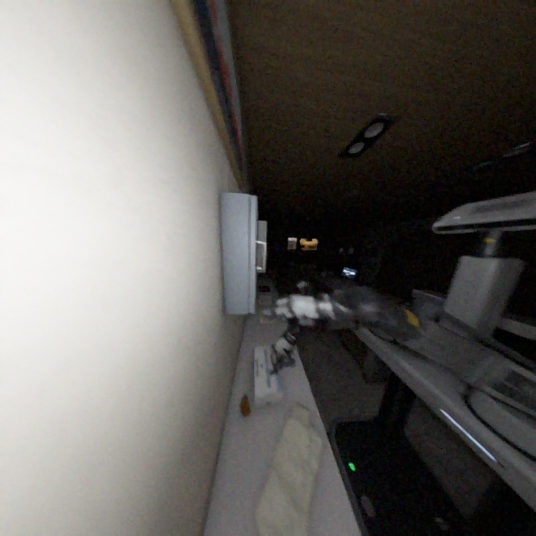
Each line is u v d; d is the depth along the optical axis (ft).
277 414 1.412
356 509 1.787
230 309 1.210
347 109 2.151
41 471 0.201
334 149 3.045
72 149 0.227
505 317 1.314
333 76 1.740
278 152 3.210
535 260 5.231
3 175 0.167
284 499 0.917
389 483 1.990
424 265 8.322
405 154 3.124
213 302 0.942
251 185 4.192
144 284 0.374
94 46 0.253
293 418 1.342
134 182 0.338
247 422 1.340
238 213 1.044
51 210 0.205
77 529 0.244
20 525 0.184
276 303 1.022
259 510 0.881
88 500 0.259
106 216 0.279
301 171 3.997
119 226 0.305
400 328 0.686
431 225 9.013
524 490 0.823
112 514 0.303
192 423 0.673
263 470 1.059
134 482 0.357
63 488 0.225
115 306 0.300
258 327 2.873
